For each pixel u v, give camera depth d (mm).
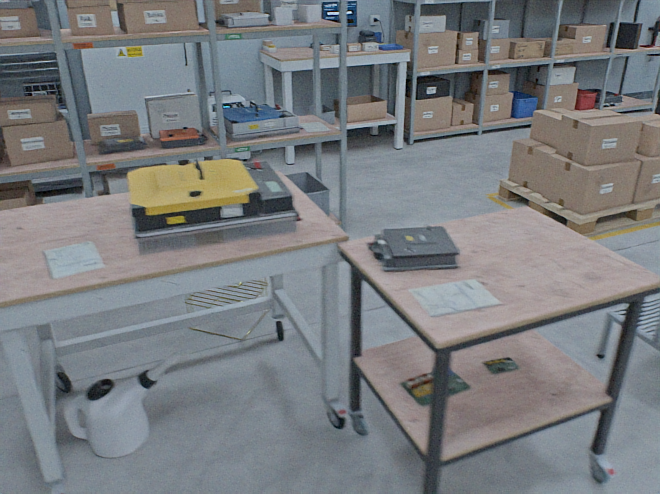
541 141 4175
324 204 3766
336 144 5729
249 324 2957
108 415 2100
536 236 1986
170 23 3008
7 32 2816
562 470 2106
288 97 4921
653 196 3984
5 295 1635
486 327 1508
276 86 5446
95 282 1695
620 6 5985
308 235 1964
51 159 3093
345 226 3856
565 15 6370
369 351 2151
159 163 3484
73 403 2144
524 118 6156
